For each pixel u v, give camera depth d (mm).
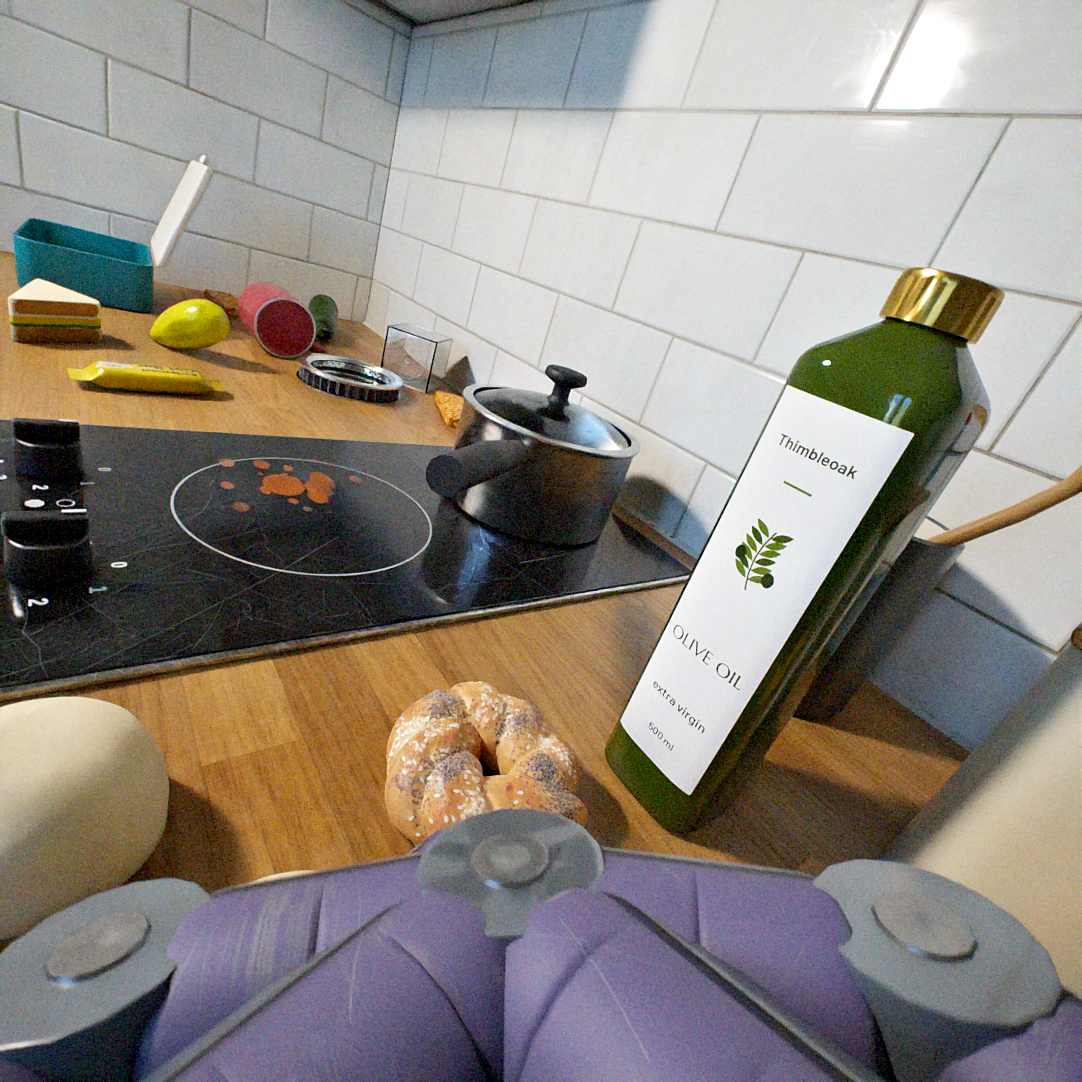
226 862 194
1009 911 217
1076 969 202
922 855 245
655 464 611
